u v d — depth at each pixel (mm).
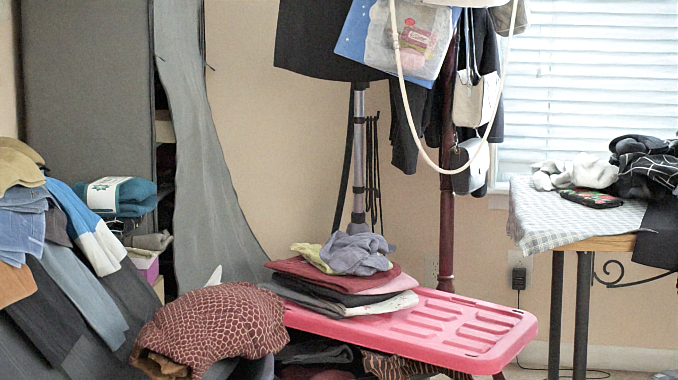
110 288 3891
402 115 4218
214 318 3572
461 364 3834
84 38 4233
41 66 4281
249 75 4825
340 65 4417
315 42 4394
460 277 4838
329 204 4871
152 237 4103
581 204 4035
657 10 4563
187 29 4581
